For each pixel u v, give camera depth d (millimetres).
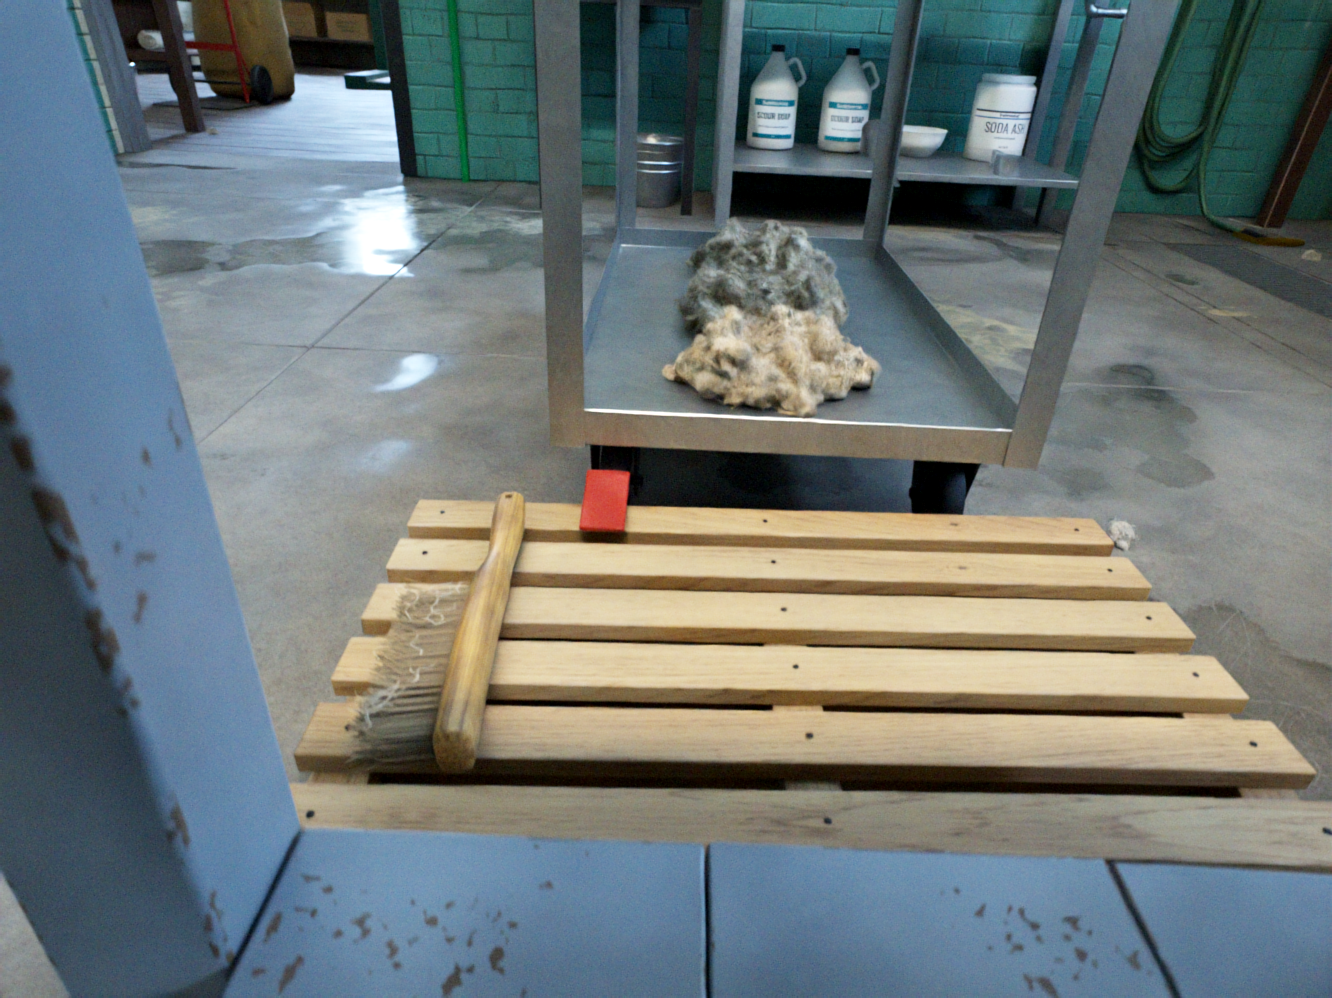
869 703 651
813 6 2713
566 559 779
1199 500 1129
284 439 1162
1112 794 624
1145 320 1854
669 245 1569
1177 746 608
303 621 823
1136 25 653
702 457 1171
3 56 182
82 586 212
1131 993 297
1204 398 1458
